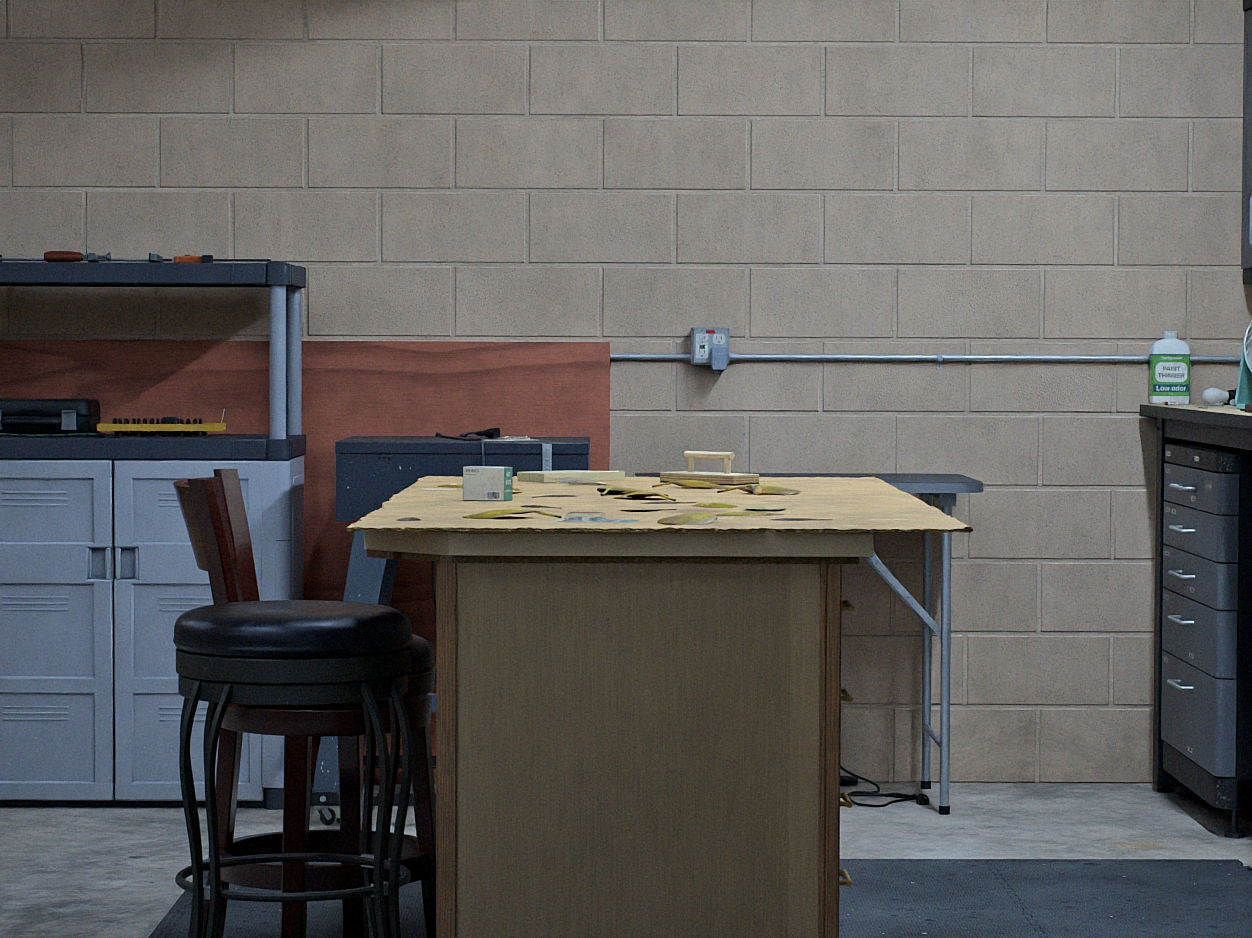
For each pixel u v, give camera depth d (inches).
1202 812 303.77
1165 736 312.02
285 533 302.43
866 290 321.80
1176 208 321.68
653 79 320.69
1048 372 322.32
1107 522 323.04
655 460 322.40
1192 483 298.17
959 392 322.34
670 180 321.15
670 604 178.56
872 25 320.62
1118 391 322.46
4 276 300.77
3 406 308.42
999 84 320.98
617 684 178.74
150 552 302.04
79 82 320.25
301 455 316.19
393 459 293.43
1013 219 321.60
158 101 320.40
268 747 302.96
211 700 194.46
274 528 302.04
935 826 294.22
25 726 303.01
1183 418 296.89
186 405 320.66
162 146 320.60
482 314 321.61
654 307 321.71
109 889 258.27
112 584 302.37
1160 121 321.43
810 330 321.94
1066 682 323.74
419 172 320.92
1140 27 320.84
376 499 293.59
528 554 177.42
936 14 320.62
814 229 321.49
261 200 320.92
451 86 320.56
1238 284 322.07
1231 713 286.19
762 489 218.47
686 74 320.69
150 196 320.81
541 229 321.27
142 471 301.70
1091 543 323.12
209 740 192.54
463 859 179.11
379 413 320.83
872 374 322.19
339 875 216.10
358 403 320.79
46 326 321.32
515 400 320.91
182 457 301.67
